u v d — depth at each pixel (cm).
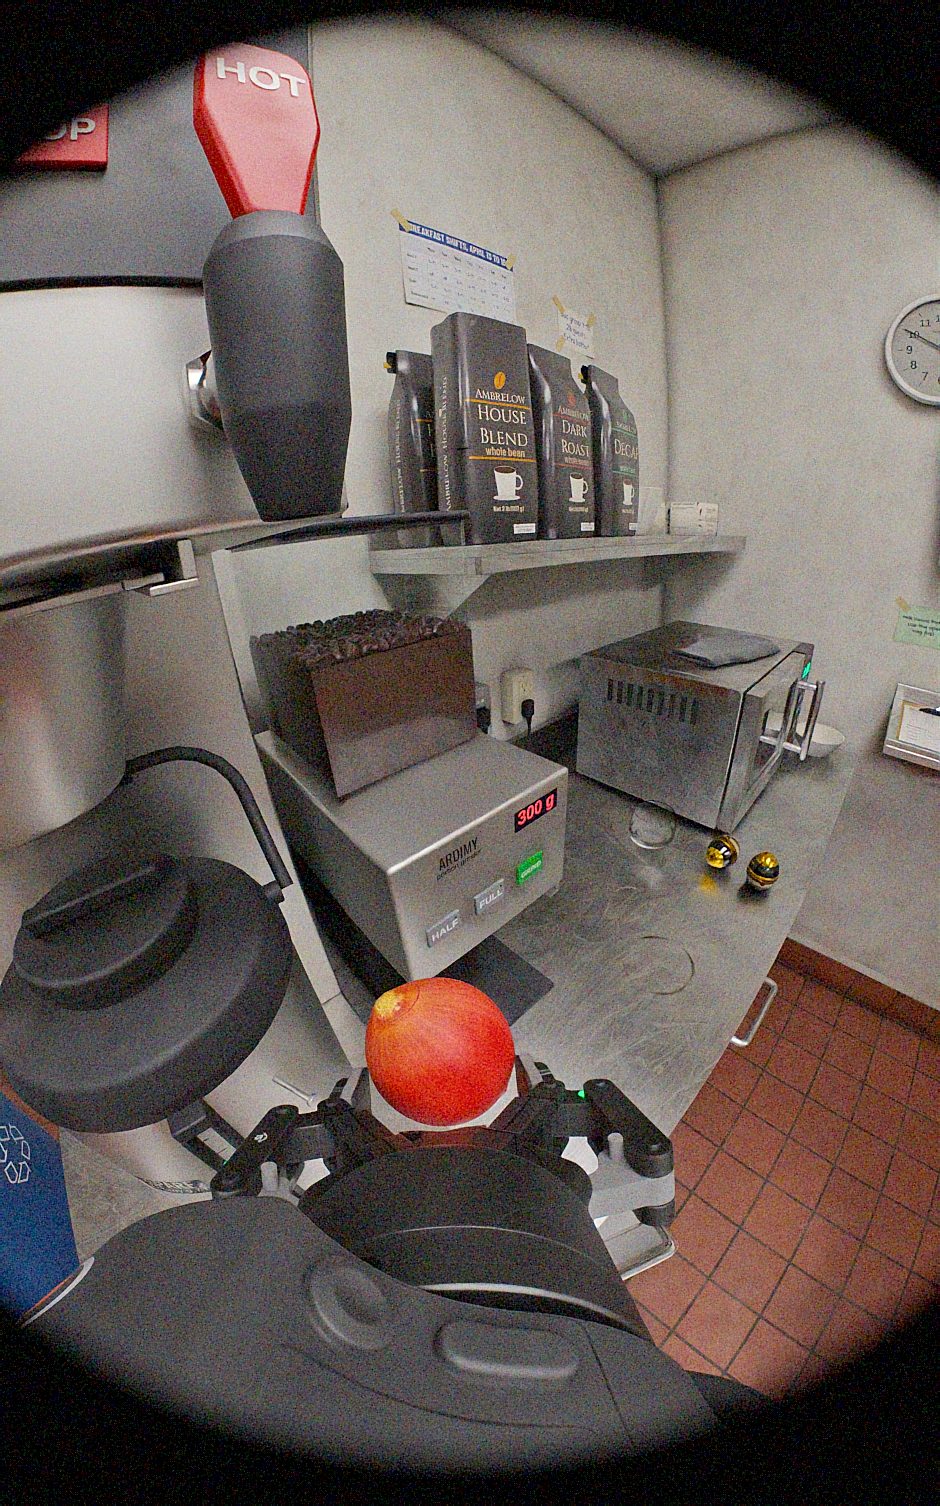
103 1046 17.9
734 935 62.6
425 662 42.4
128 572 26.1
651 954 62.0
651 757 91.4
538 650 107.9
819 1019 121.3
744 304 87.2
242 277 5.7
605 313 88.7
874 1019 115.4
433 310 63.6
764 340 88.4
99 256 6.9
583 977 60.0
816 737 113.4
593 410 66.2
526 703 101.4
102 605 16.4
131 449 9.6
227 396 6.9
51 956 19.1
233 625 61.6
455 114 48.9
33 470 8.2
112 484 9.6
